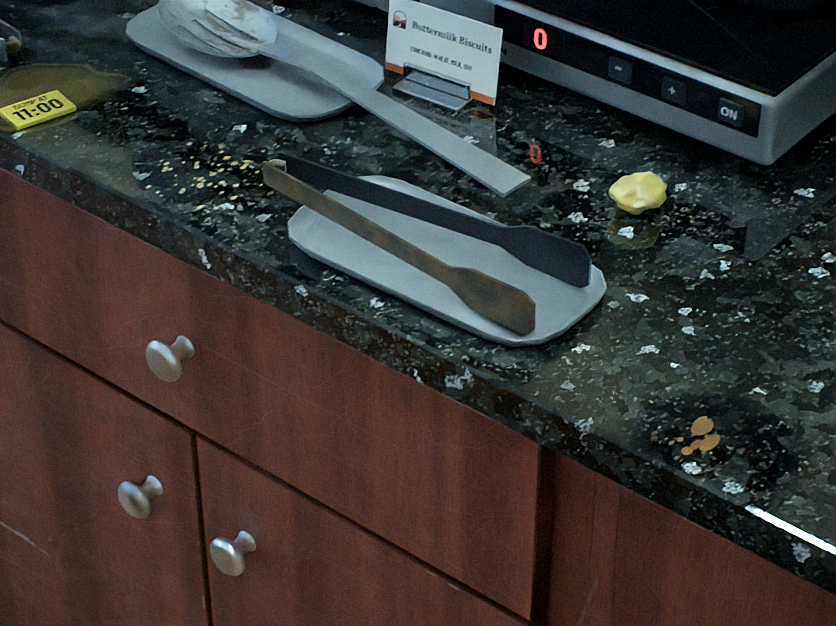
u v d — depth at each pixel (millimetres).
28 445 1557
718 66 1254
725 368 1112
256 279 1204
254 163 1285
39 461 1558
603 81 1310
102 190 1266
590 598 1218
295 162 1245
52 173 1295
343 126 1322
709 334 1137
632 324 1145
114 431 1460
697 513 1046
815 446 1058
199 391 1359
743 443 1060
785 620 1085
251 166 1282
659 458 1050
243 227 1225
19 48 1375
